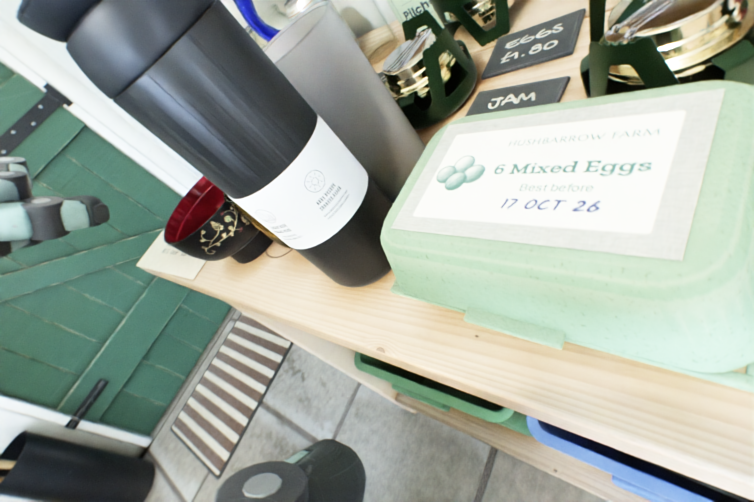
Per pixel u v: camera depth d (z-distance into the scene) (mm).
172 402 1750
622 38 209
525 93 315
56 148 1393
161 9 167
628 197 135
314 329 304
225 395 1558
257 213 239
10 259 1341
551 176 159
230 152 204
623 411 162
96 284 1517
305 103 230
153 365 1677
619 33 213
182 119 190
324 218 241
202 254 378
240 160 207
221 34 185
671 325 120
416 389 705
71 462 1323
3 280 1316
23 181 275
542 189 158
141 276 1625
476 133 204
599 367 177
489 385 200
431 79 335
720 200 117
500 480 862
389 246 196
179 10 171
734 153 123
